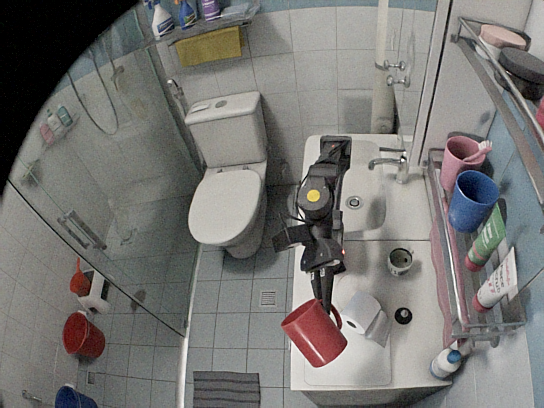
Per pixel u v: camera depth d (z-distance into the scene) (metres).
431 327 0.918
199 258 1.927
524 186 0.457
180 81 1.244
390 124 1.501
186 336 1.745
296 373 0.865
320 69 1.326
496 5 0.296
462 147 0.575
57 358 1.416
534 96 0.297
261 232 1.931
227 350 1.729
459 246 0.573
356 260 0.987
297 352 0.886
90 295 1.615
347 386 0.856
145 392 1.616
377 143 1.175
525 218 0.467
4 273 0.934
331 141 0.813
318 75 1.361
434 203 0.606
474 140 0.581
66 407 1.389
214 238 1.466
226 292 1.851
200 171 1.893
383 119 1.487
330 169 0.659
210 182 1.592
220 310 1.811
